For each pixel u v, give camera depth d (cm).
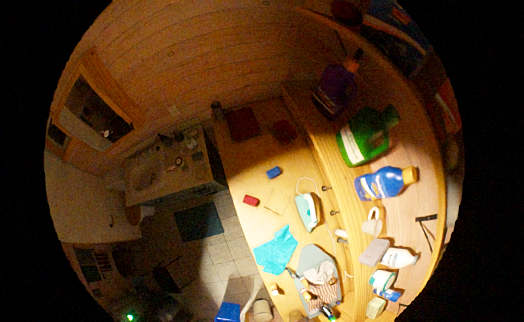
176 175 92.6
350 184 42.0
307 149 94.8
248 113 99.2
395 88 21.1
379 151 28.6
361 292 23.9
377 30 9.3
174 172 93.3
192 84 70.1
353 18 13.0
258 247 71.9
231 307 103.8
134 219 110.6
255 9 35.4
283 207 81.4
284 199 83.1
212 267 136.7
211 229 155.0
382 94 28.1
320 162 86.3
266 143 95.4
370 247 31.0
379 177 28.3
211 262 139.4
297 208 80.5
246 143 95.1
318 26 37.3
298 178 87.7
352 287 52.1
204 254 142.8
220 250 146.3
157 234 145.5
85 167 58.8
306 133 93.3
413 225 18.3
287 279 64.2
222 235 153.5
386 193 25.9
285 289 61.1
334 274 56.7
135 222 109.7
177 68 54.5
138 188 92.5
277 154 92.9
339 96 39.4
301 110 51.8
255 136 97.0
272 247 72.5
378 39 11.1
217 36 46.3
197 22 34.3
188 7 24.1
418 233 14.0
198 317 93.8
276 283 63.3
